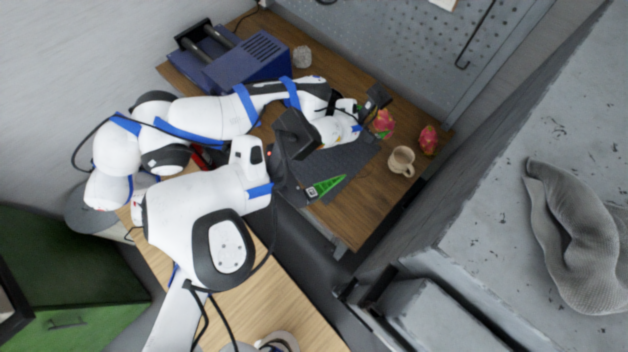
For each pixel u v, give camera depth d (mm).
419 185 1741
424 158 1095
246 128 664
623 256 285
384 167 1075
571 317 288
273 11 1565
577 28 649
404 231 649
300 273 1663
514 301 294
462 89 961
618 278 273
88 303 1114
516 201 344
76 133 1268
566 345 277
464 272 309
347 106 769
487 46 880
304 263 1689
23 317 828
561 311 291
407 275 476
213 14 1402
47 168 1272
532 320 287
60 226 1379
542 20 738
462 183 448
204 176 382
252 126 657
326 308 1581
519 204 343
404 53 1030
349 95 1234
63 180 1367
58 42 1013
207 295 474
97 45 1110
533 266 310
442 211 419
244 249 371
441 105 1075
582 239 273
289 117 374
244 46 1067
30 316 846
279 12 1532
